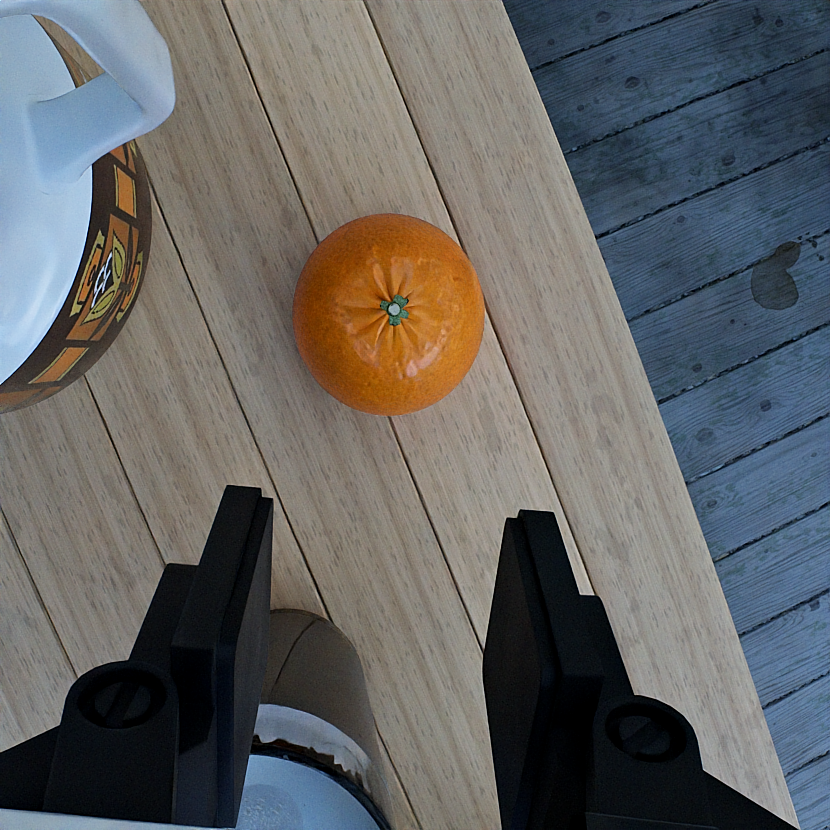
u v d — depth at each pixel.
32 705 0.301
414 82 0.299
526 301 0.307
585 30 1.194
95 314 0.243
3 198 0.191
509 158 0.303
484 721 0.316
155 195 0.297
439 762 0.315
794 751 1.293
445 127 0.301
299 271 0.300
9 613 0.299
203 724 0.097
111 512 0.300
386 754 0.314
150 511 0.301
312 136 0.297
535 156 0.304
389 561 0.309
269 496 0.304
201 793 0.097
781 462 1.259
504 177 0.303
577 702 0.101
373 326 0.244
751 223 1.232
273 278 0.299
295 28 0.294
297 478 0.304
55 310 0.212
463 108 0.301
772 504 1.262
